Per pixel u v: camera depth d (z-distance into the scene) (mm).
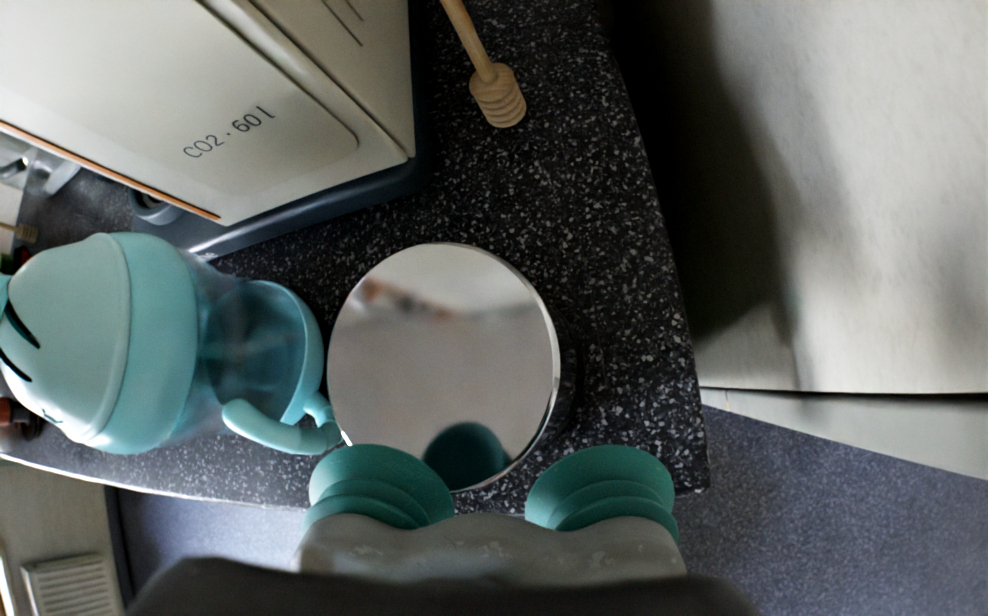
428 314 121
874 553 727
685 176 331
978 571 586
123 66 91
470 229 197
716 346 335
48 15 65
